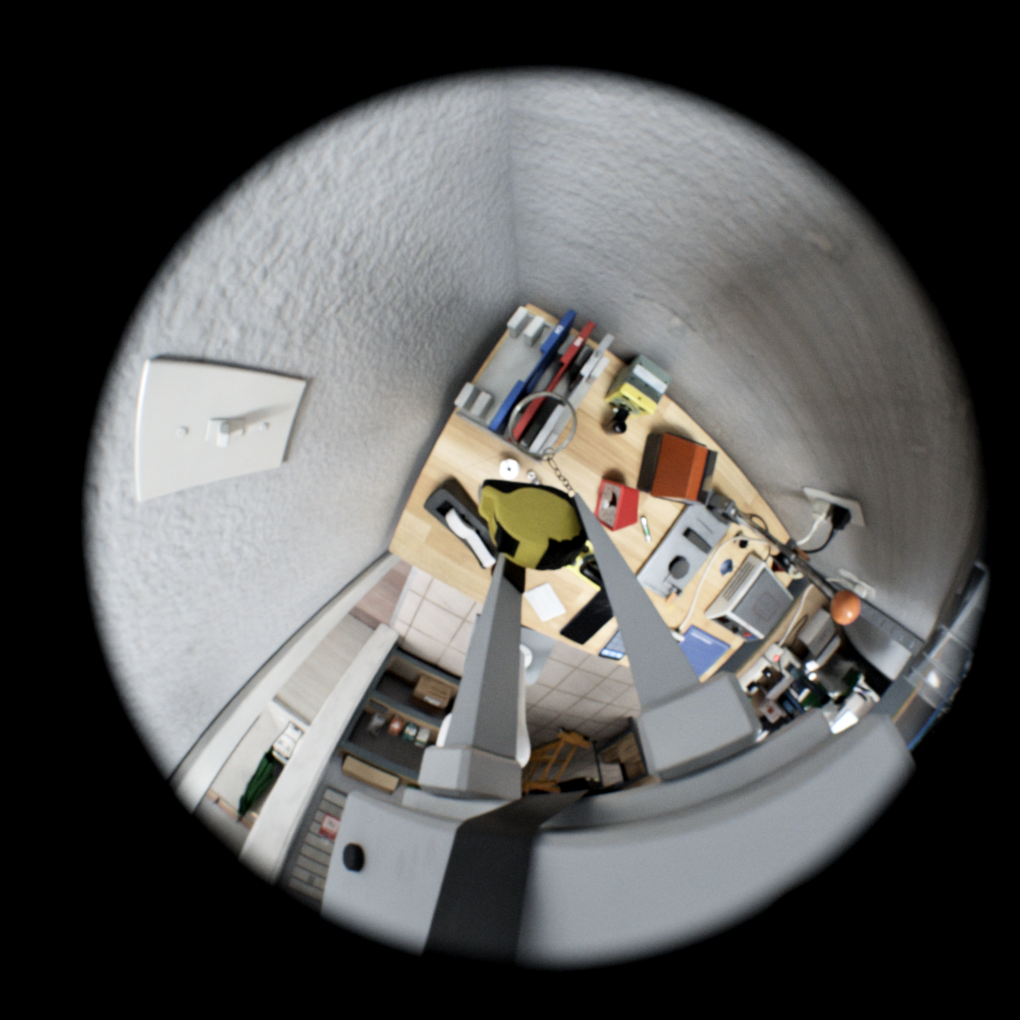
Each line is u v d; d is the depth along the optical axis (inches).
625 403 14.16
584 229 5.93
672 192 2.77
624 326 11.55
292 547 7.49
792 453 10.30
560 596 20.28
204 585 3.20
